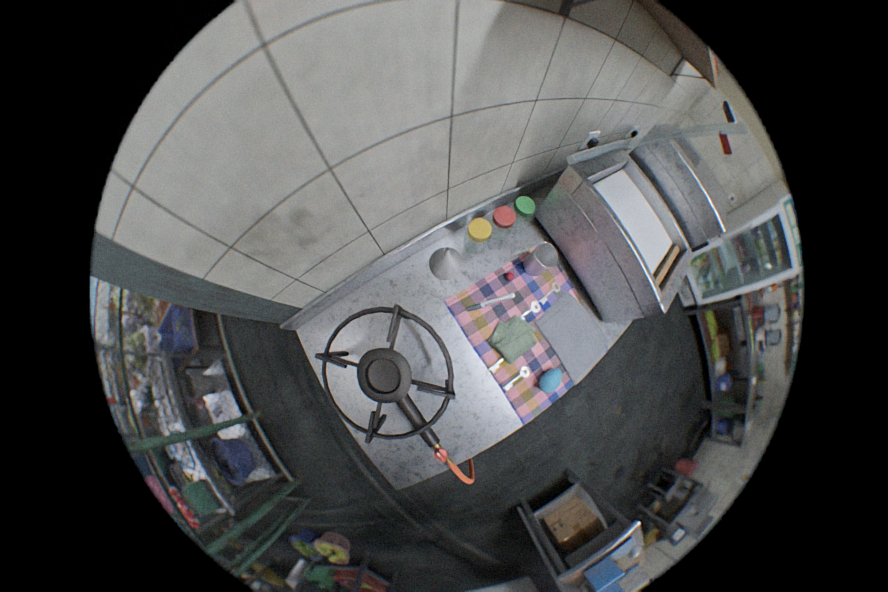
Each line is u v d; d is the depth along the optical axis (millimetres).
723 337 1038
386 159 293
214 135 89
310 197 266
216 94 56
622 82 272
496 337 582
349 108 179
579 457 1176
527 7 95
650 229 449
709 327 1139
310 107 148
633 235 440
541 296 624
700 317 1217
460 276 632
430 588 721
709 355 1124
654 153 383
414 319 468
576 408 1274
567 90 286
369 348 581
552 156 559
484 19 116
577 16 96
